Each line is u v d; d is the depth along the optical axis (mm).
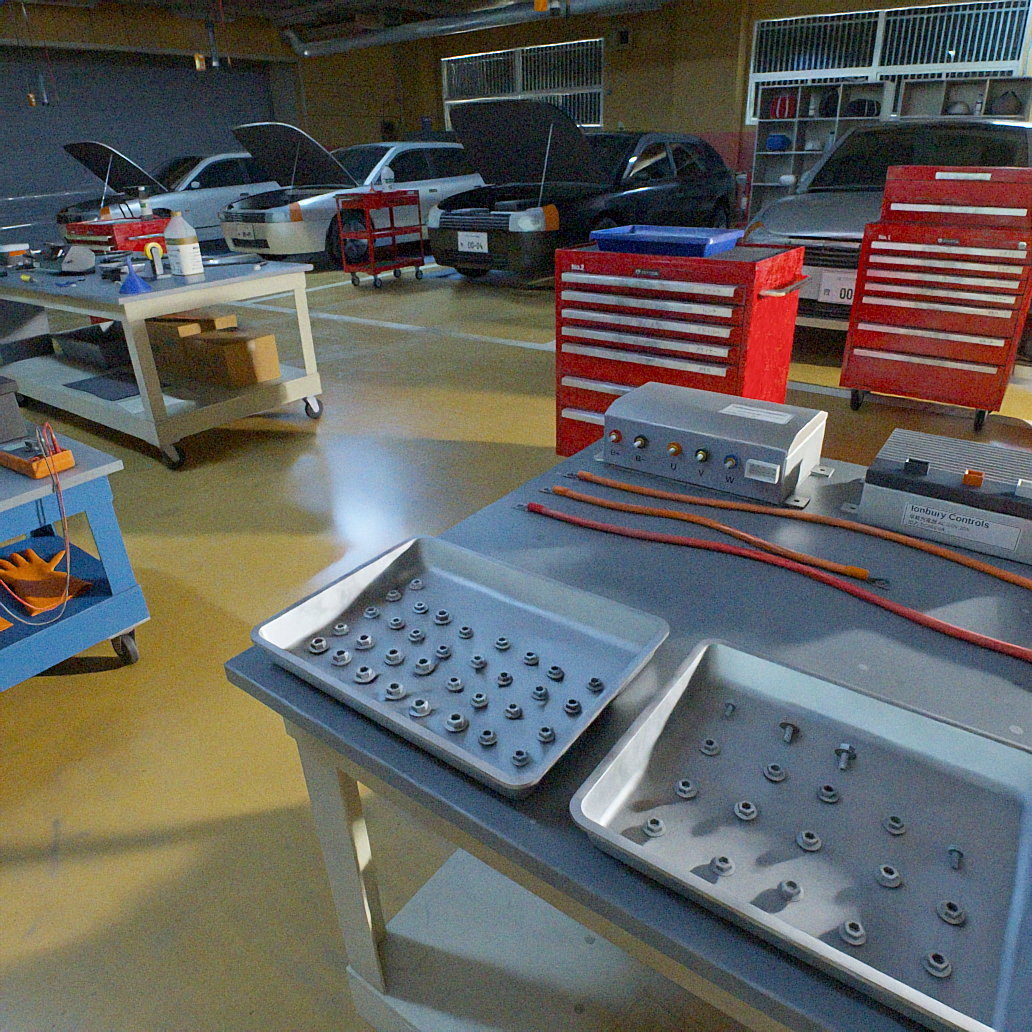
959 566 772
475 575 757
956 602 711
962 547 804
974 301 2902
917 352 3105
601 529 863
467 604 730
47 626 1570
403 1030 847
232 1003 1064
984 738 499
